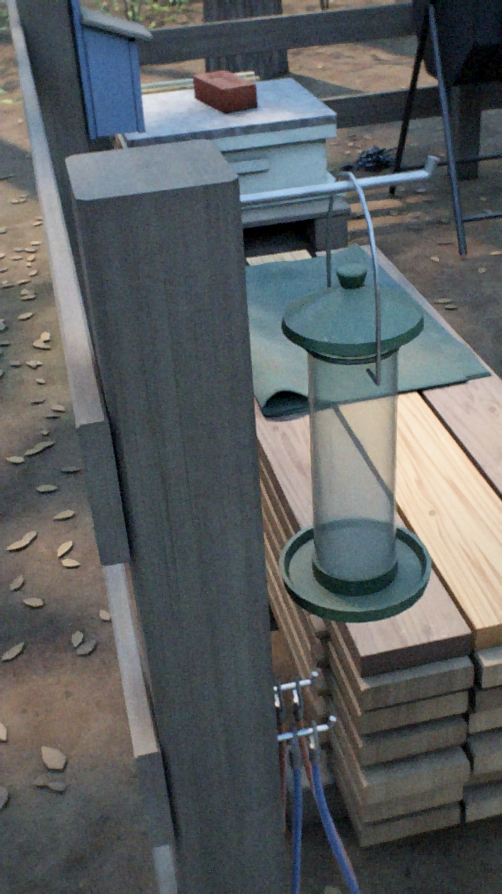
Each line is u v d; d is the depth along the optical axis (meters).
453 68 3.373
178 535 0.746
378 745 1.339
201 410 0.697
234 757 0.878
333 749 1.517
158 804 0.887
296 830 0.974
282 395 1.819
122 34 2.067
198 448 0.712
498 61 3.323
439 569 1.393
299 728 0.987
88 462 0.698
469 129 4.084
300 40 3.861
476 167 4.173
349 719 1.375
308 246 2.858
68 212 2.250
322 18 3.838
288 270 2.291
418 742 1.354
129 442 0.697
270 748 0.882
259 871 0.965
